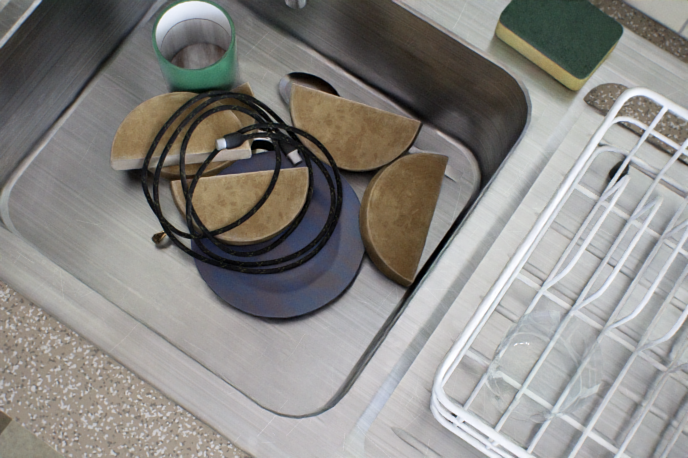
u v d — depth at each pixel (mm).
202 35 1173
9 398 911
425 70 1091
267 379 1090
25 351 923
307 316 1109
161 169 1126
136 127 1106
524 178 972
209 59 1184
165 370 917
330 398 1085
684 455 909
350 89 1183
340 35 1136
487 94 1058
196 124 1102
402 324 932
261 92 1180
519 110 1020
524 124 1001
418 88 1128
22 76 1062
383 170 1108
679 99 996
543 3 987
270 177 1109
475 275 952
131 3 1164
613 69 1004
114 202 1142
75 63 1133
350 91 1182
